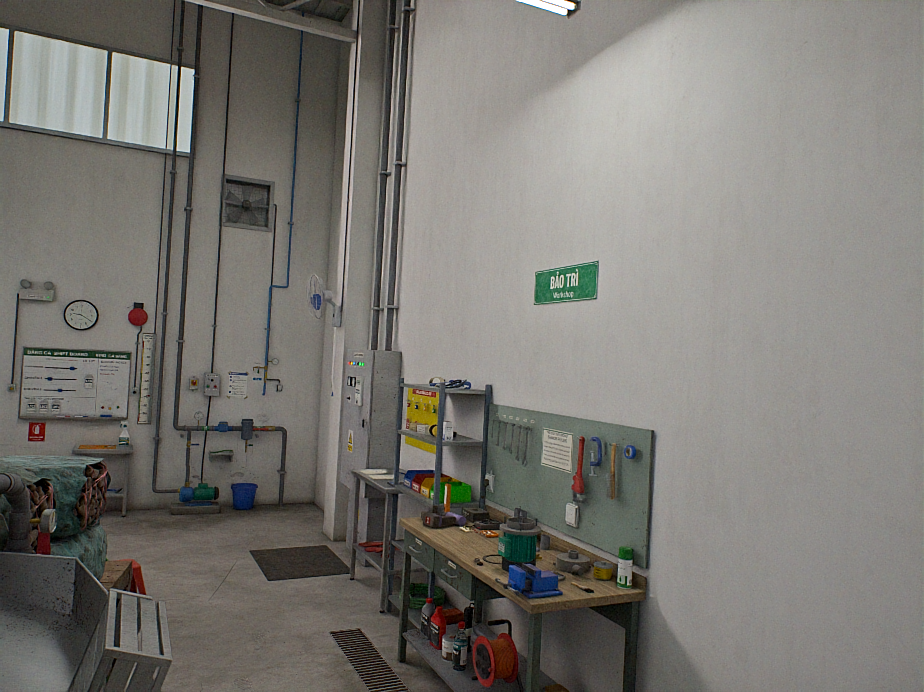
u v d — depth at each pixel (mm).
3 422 7225
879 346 2219
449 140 5429
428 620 4127
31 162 7318
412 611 4748
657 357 3146
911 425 2116
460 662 3739
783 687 2466
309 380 8577
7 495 1981
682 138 3081
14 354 7244
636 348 3280
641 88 3357
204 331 8054
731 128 2828
